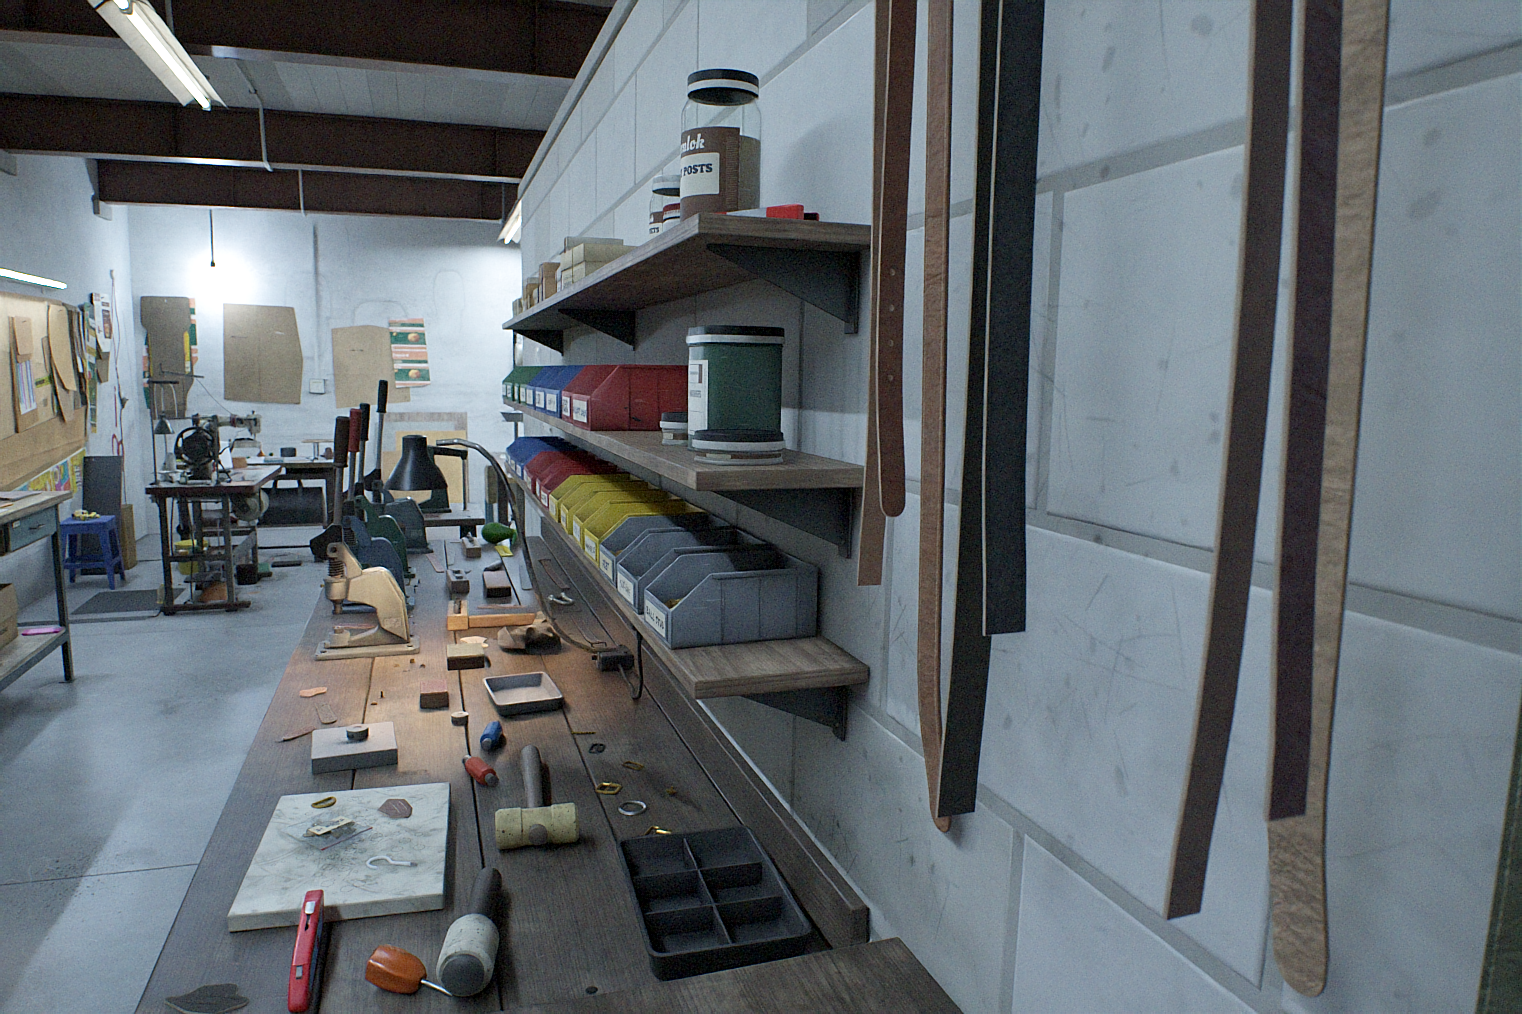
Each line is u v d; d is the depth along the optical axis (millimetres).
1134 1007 578
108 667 4508
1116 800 591
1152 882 561
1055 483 640
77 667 4493
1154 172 543
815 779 1065
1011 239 582
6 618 3929
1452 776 388
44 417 5933
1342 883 439
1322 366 365
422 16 3869
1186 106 518
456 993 871
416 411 8730
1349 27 378
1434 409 391
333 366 8439
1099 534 603
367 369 8533
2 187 5354
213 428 5968
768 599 990
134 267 7827
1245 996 496
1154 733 558
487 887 1021
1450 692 389
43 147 5350
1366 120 373
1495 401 367
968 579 636
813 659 935
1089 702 614
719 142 951
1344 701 437
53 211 6140
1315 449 368
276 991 884
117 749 3542
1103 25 578
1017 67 566
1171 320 535
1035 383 658
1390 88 405
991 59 585
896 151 671
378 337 8530
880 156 691
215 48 3615
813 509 940
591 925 1012
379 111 5722
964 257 738
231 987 882
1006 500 600
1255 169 373
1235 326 382
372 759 1402
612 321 1870
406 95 5383
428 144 6035
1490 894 373
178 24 3589
